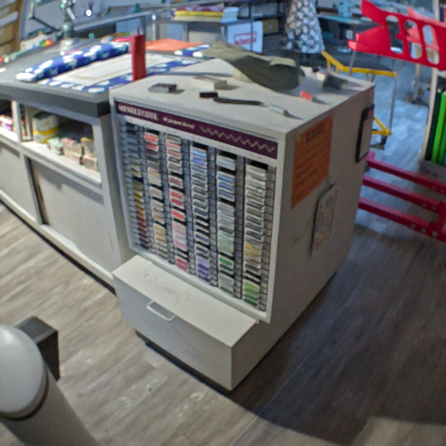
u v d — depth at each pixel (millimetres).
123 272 1414
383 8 6788
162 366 1482
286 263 1165
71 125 1895
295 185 1031
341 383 1415
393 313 1715
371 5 1553
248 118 975
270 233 1091
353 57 2757
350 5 5837
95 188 1448
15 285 1798
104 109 1237
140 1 5584
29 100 1523
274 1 8413
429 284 1865
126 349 1541
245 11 7752
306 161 1041
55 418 753
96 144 1321
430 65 1589
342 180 1336
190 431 1240
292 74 1191
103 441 1154
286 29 4660
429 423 1182
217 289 1326
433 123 2730
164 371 1462
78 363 1454
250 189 1050
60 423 773
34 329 865
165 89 1146
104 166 1346
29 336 834
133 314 1458
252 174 1025
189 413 1306
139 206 1395
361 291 1843
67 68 1636
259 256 1145
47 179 1791
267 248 1121
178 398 1360
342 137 1208
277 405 1342
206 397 1370
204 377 1412
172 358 1495
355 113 1242
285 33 4683
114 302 1761
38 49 2512
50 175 1752
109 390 1362
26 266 1927
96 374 1419
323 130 1069
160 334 1397
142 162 1286
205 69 1406
